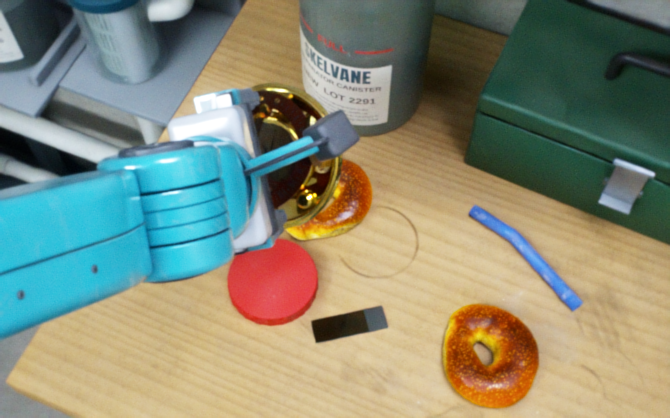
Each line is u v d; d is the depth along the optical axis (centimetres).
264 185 61.2
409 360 86.8
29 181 179.5
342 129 54.7
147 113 116.6
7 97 125.1
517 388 82.5
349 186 93.2
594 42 89.6
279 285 88.9
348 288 90.6
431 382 85.7
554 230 93.7
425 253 92.5
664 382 85.5
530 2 92.4
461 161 98.1
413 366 86.5
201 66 120.4
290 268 89.8
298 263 90.1
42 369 86.6
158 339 88.1
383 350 87.3
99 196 40.5
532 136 88.0
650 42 89.6
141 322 89.0
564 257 92.2
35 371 86.5
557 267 91.6
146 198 44.8
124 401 85.0
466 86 103.1
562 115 85.3
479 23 107.4
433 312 89.3
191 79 119.3
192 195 45.5
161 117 116.3
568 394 85.0
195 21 124.3
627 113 85.3
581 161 87.7
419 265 91.8
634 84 87.0
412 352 87.2
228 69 104.6
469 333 85.8
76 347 87.7
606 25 90.7
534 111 85.5
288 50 105.9
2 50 122.4
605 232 93.6
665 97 86.2
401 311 89.3
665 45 89.4
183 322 88.9
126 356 87.2
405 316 89.1
